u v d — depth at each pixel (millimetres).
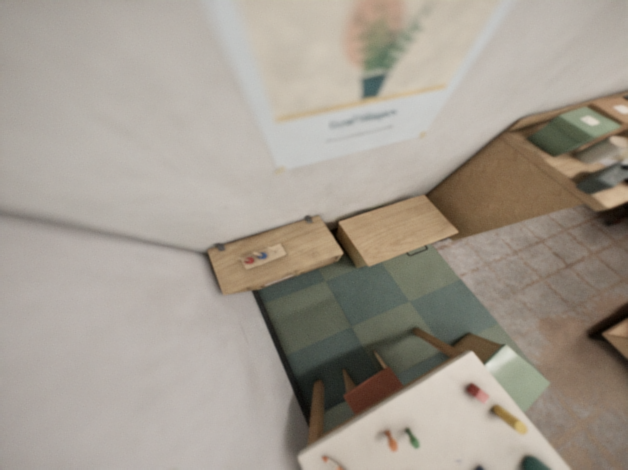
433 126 581
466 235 1273
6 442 240
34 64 200
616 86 779
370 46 299
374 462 639
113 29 197
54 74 212
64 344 332
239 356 754
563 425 1077
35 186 323
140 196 429
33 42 187
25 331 301
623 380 1180
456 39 339
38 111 236
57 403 292
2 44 182
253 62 265
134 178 378
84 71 218
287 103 341
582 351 1237
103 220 461
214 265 852
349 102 386
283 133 402
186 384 495
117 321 426
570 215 1681
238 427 572
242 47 246
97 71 221
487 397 690
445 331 1248
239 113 328
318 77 316
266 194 613
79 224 445
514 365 954
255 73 279
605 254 1536
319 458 637
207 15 210
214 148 378
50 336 322
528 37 391
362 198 987
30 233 369
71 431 290
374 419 684
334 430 705
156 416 399
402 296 1329
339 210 1041
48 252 379
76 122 260
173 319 564
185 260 764
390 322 1257
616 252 1548
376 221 1111
